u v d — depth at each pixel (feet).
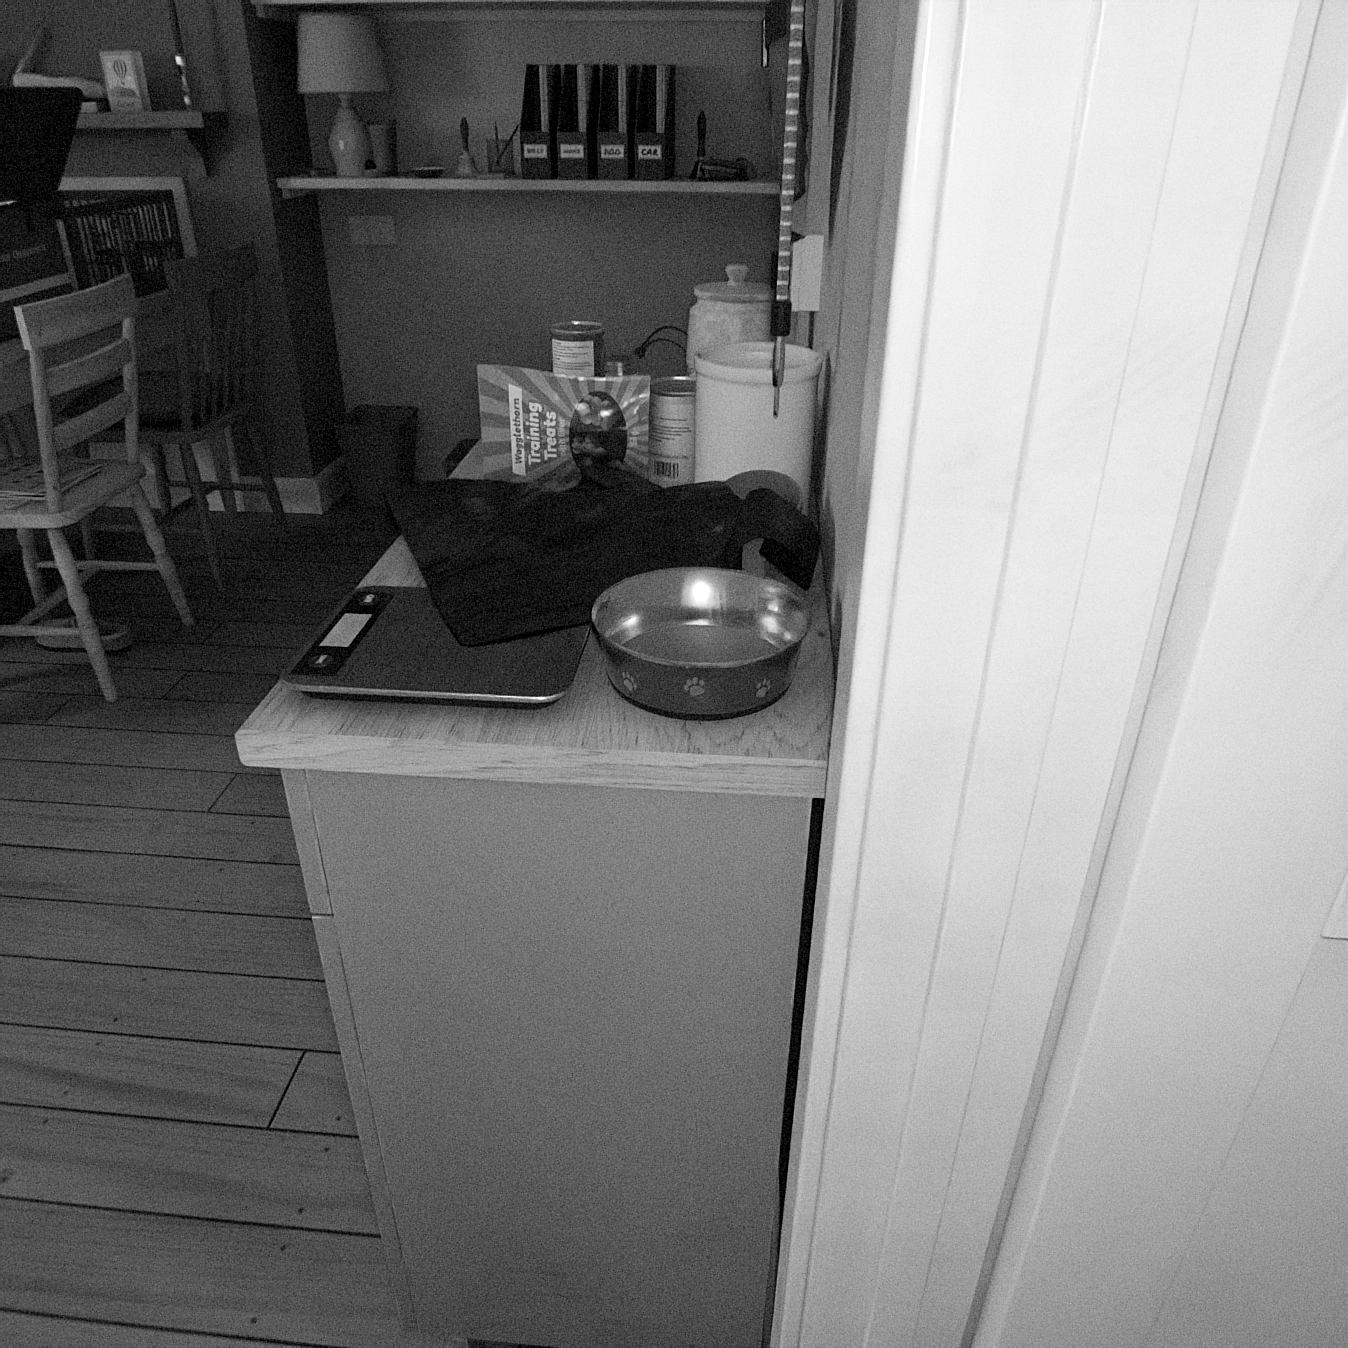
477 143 10.525
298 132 10.354
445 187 9.835
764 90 10.088
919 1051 2.036
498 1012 2.728
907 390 1.497
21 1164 4.415
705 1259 3.176
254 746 2.351
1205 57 1.242
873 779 1.784
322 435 11.351
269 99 9.702
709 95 10.148
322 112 10.498
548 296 11.195
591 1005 2.687
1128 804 1.701
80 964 5.455
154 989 5.311
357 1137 4.569
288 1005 5.232
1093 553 1.556
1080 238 1.316
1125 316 1.356
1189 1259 2.209
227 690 7.986
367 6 9.500
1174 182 1.310
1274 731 1.532
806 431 3.315
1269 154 1.314
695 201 10.622
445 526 3.060
